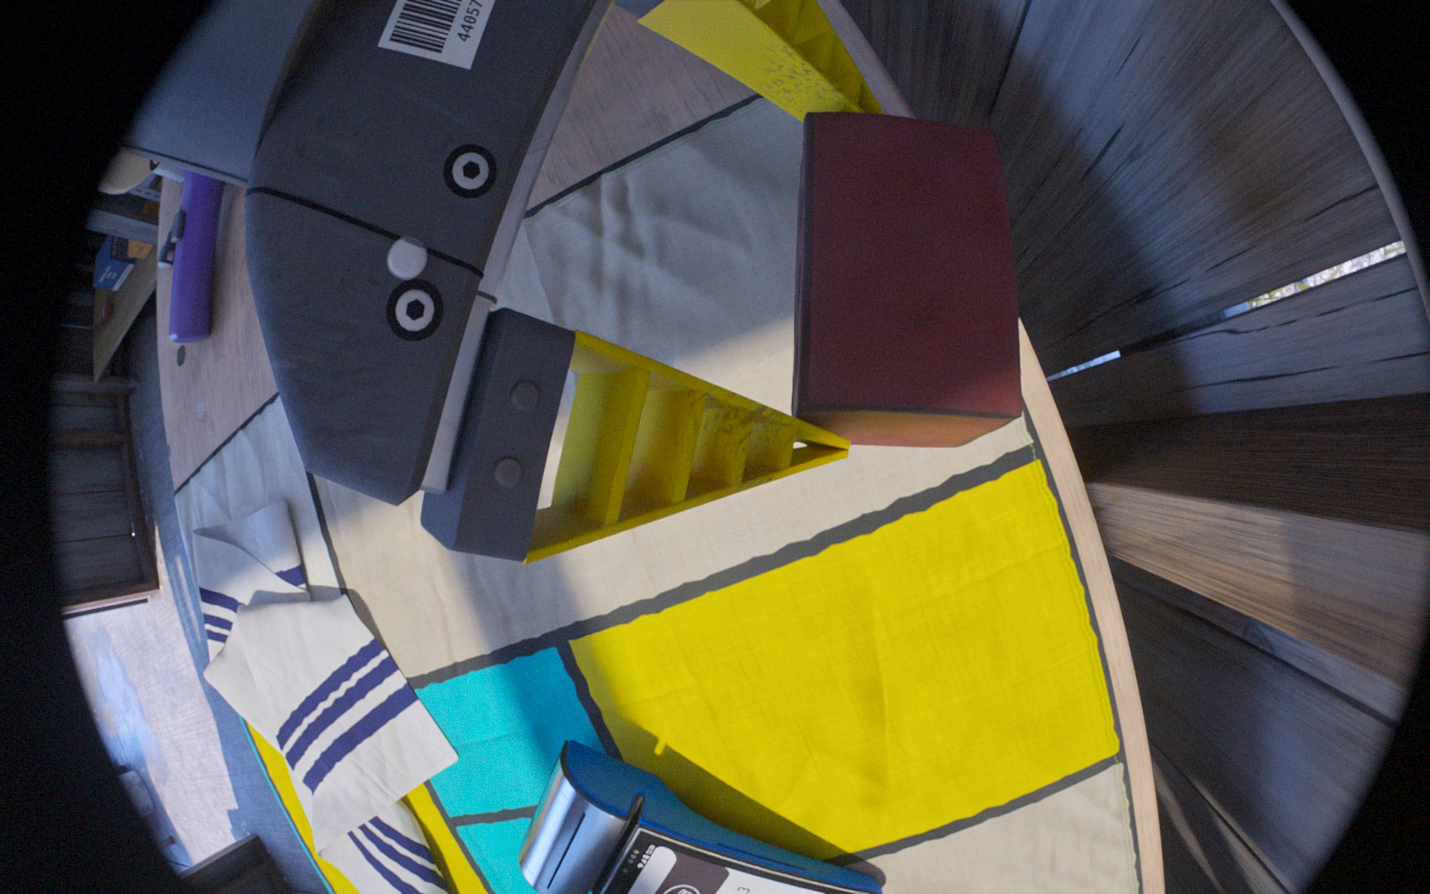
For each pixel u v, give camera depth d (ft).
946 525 0.867
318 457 0.225
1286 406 0.619
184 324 1.037
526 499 0.293
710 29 0.387
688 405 0.371
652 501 0.372
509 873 1.009
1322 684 0.631
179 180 1.194
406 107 0.218
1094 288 1.131
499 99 0.248
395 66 0.209
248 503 1.113
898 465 0.877
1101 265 1.054
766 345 0.904
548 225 0.962
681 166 0.923
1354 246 0.382
